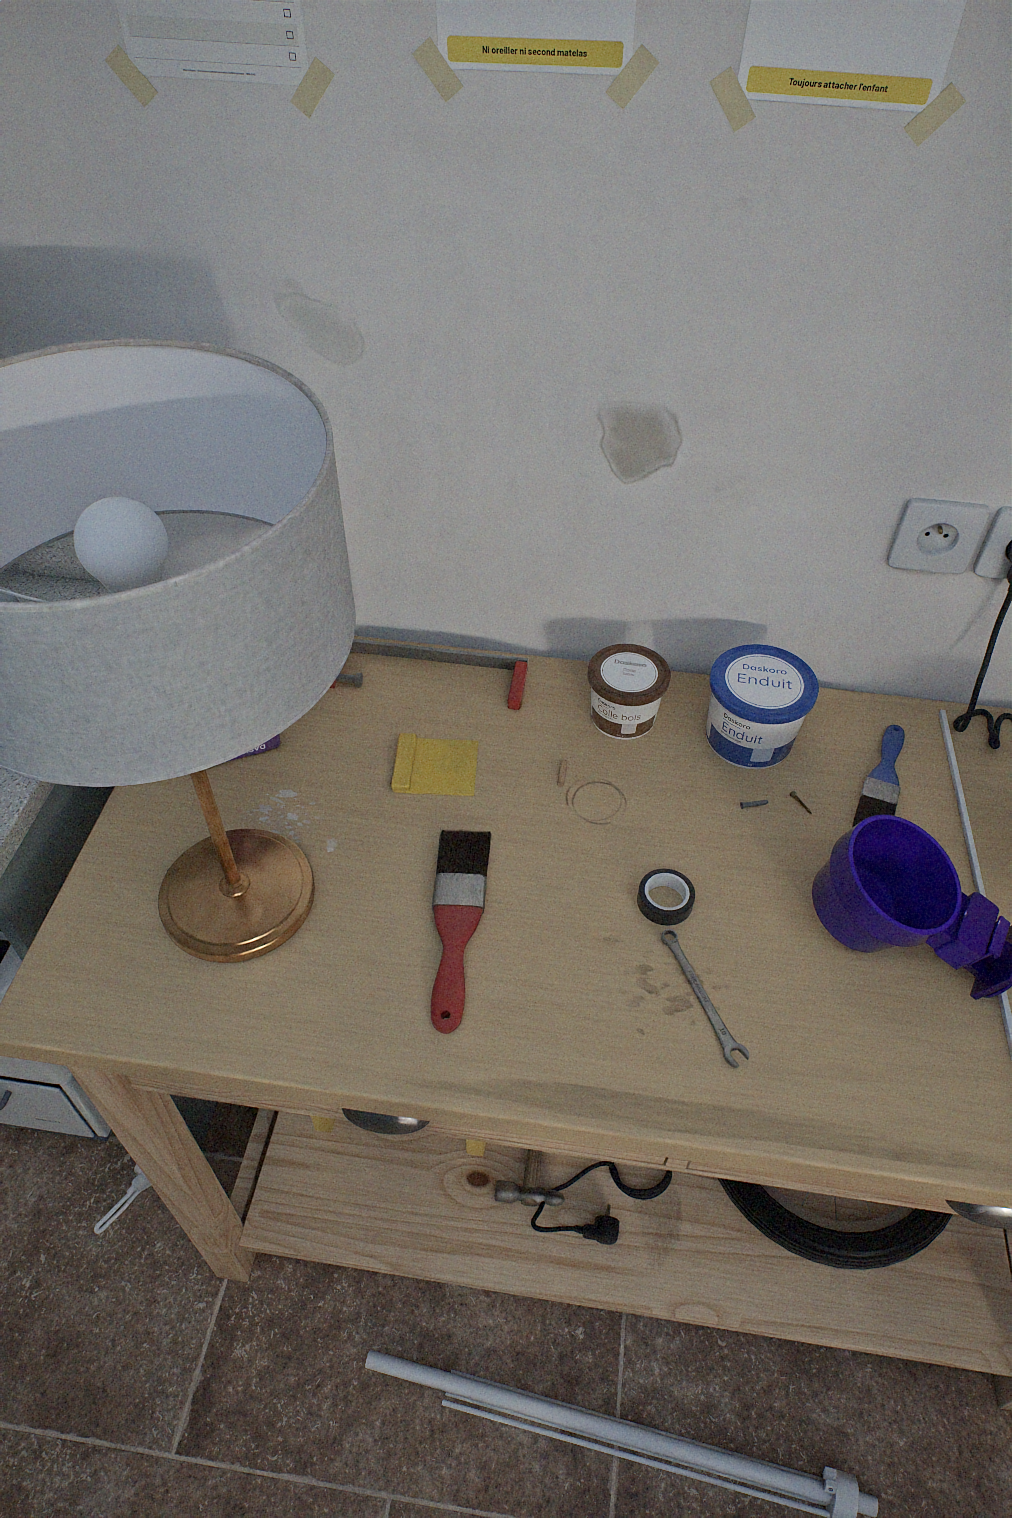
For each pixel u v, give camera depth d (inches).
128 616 21.91
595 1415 56.24
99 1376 58.18
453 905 39.03
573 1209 60.15
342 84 32.88
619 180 33.80
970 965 36.66
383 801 43.15
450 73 32.16
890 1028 36.56
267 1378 58.25
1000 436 38.43
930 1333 56.09
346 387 40.88
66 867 45.03
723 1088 34.97
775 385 38.23
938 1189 33.36
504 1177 61.32
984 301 34.94
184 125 34.49
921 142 31.69
